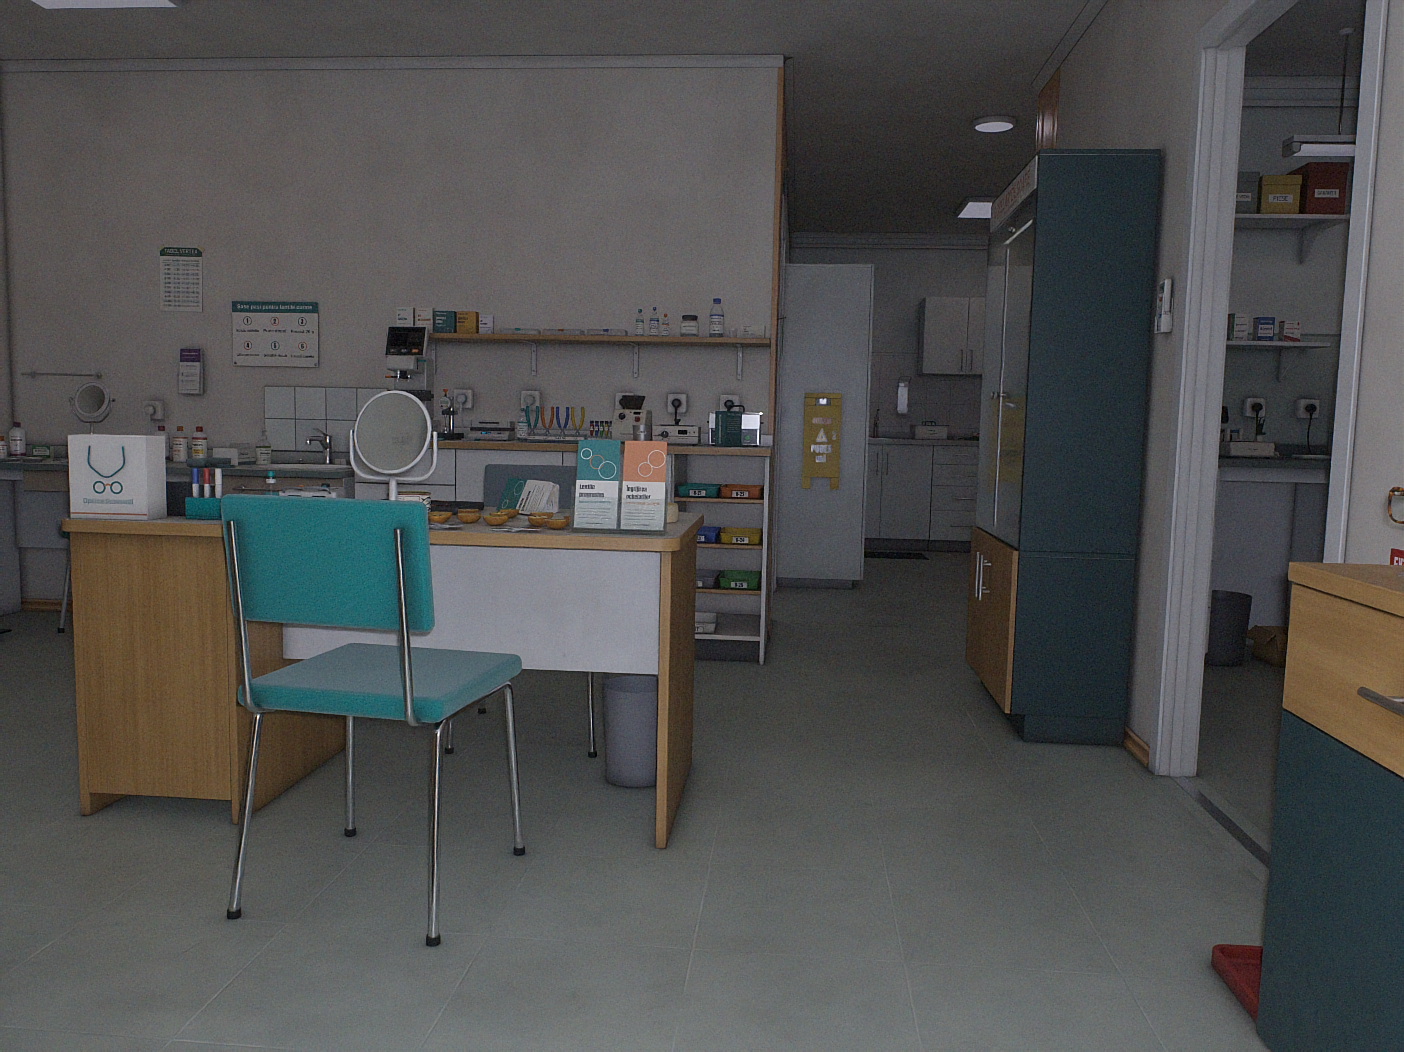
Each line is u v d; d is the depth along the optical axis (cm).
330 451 491.5
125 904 213.7
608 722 289.7
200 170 492.4
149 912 210.5
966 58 462.0
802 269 630.9
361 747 318.4
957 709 376.9
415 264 488.2
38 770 291.2
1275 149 480.6
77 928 203.3
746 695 389.7
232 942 199.5
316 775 292.8
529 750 319.3
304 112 485.7
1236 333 477.8
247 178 490.9
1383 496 195.4
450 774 296.3
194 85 488.8
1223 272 294.5
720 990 186.8
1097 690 336.0
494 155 480.4
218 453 475.6
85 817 258.6
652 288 480.2
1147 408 329.3
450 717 206.9
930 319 857.3
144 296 500.4
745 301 477.3
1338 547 208.8
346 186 487.4
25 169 499.3
